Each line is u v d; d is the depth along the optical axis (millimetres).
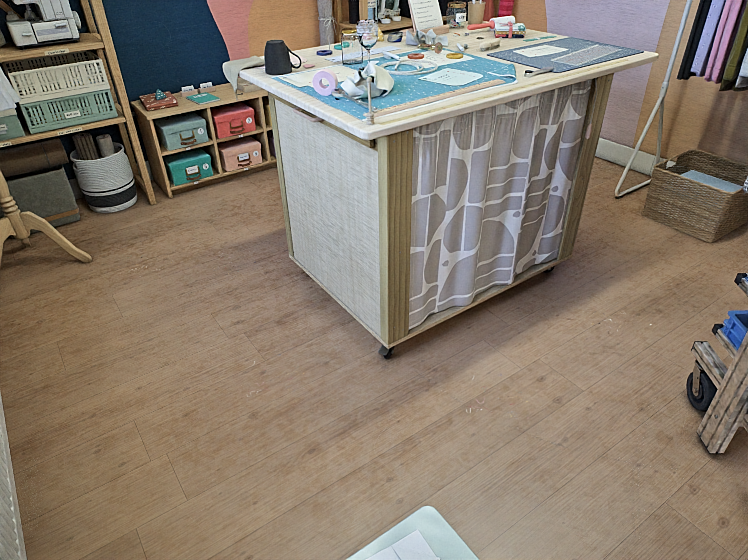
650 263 2398
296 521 1438
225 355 1977
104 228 2793
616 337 2002
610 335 2012
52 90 2497
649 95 2996
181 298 2274
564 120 1852
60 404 1801
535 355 1935
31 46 2471
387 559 612
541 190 1959
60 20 2475
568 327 2056
